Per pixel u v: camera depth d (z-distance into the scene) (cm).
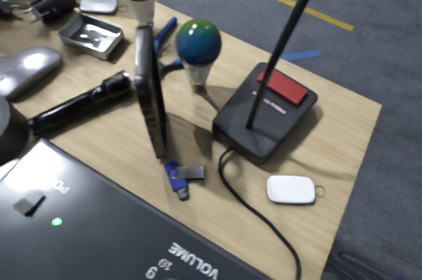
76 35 48.0
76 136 40.0
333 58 160.5
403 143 138.2
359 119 43.5
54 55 44.6
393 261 113.9
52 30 48.6
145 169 38.3
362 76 155.7
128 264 25.4
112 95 40.6
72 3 49.3
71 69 45.1
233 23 168.9
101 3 50.6
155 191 37.1
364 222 120.2
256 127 38.4
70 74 44.7
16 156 38.0
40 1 46.6
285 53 160.4
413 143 138.5
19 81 41.2
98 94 40.1
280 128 38.5
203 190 37.4
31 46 46.8
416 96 151.4
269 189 37.0
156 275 25.1
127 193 28.3
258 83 41.6
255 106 33.1
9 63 42.1
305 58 159.4
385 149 136.2
